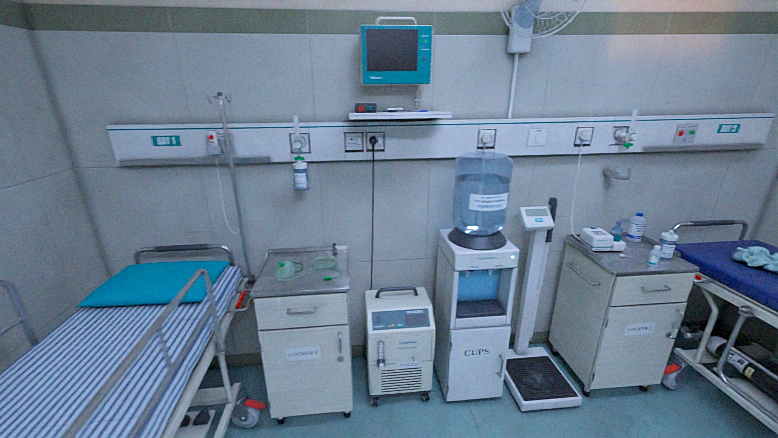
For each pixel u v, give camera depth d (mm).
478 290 1943
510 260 1735
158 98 1706
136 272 1614
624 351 1909
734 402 2019
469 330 1836
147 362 1210
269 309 1607
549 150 1945
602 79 1886
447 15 1706
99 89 1669
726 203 2230
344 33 1688
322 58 1716
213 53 1663
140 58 1641
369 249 2095
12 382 1135
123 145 1720
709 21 1839
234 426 1889
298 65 1716
